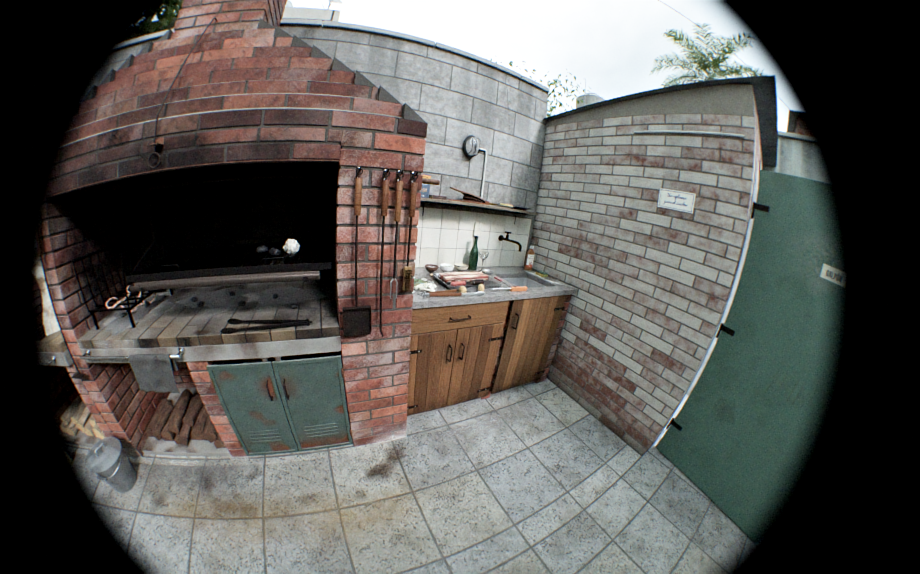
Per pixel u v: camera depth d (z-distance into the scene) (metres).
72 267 0.485
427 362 1.520
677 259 1.173
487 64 1.571
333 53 1.179
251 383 0.995
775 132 0.677
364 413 1.324
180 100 0.546
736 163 0.740
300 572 0.634
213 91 0.601
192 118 0.561
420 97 1.523
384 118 0.870
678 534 0.707
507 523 0.993
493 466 1.348
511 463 1.369
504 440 1.548
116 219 0.799
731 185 0.798
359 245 1.022
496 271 2.114
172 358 0.745
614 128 1.406
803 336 0.514
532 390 2.064
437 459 1.379
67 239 0.437
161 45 0.453
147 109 0.465
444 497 1.139
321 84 0.780
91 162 0.376
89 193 0.541
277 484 1.027
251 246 1.296
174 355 0.749
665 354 1.258
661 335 1.289
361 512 0.997
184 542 0.518
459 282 1.605
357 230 0.956
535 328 1.830
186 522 0.613
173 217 1.078
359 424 1.339
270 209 1.358
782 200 0.593
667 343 1.249
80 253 0.533
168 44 0.473
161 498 0.645
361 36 1.191
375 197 0.974
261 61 0.682
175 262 0.909
